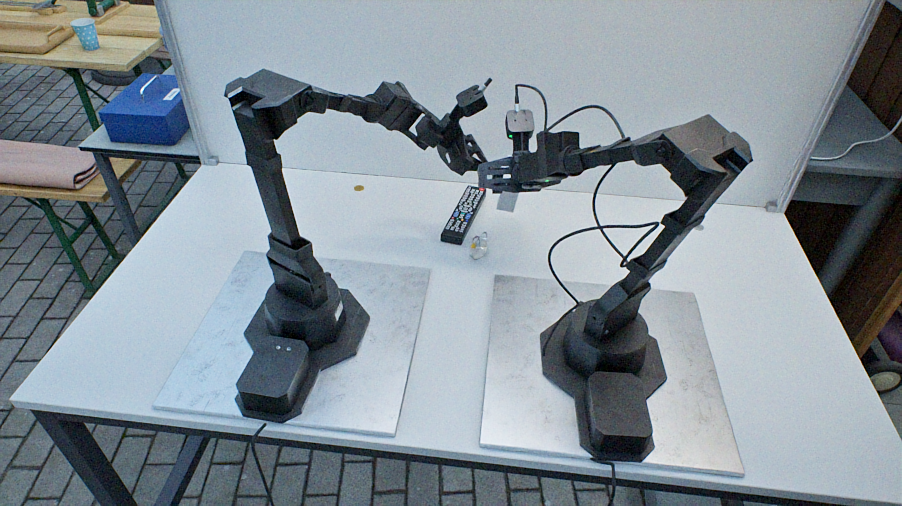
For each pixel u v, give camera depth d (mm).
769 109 1242
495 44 1222
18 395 954
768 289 1180
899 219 1579
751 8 1121
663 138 694
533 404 948
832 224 1891
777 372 1021
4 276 2288
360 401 945
